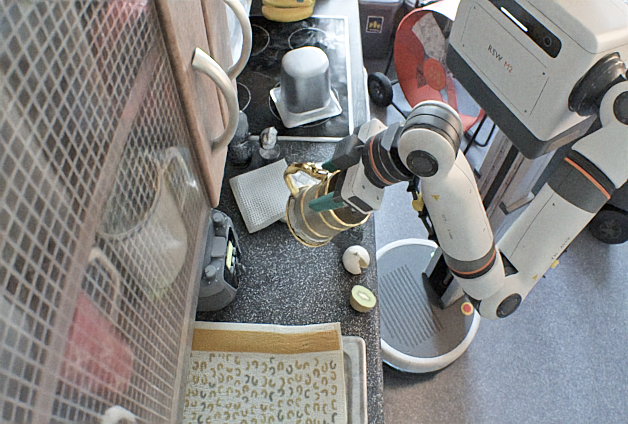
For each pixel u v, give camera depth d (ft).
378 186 1.755
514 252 2.090
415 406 5.625
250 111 4.010
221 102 1.490
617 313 6.357
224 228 2.879
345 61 4.436
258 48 4.511
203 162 1.291
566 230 1.931
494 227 3.919
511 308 2.087
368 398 2.737
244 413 2.658
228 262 2.849
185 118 1.134
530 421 5.499
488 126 8.399
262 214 3.355
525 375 5.848
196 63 1.089
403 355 5.145
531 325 6.254
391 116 8.406
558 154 6.425
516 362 5.952
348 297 3.106
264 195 3.401
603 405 5.579
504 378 5.829
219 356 2.841
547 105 2.098
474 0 2.293
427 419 5.533
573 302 6.459
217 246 2.790
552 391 5.716
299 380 2.786
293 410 2.683
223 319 2.984
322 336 2.922
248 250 3.273
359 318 3.026
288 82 3.684
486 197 3.954
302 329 2.946
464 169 1.625
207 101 1.279
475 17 2.336
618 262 6.862
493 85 2.417
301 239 2.344
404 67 7.951
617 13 1.850
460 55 2.604
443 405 5.633
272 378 2.786
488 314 2.091
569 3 1.837
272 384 2.765
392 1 8.022
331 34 4.679
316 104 3.888
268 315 3.014
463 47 2.541
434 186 1.569
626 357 5.960
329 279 3.174
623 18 1.832
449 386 5.772
